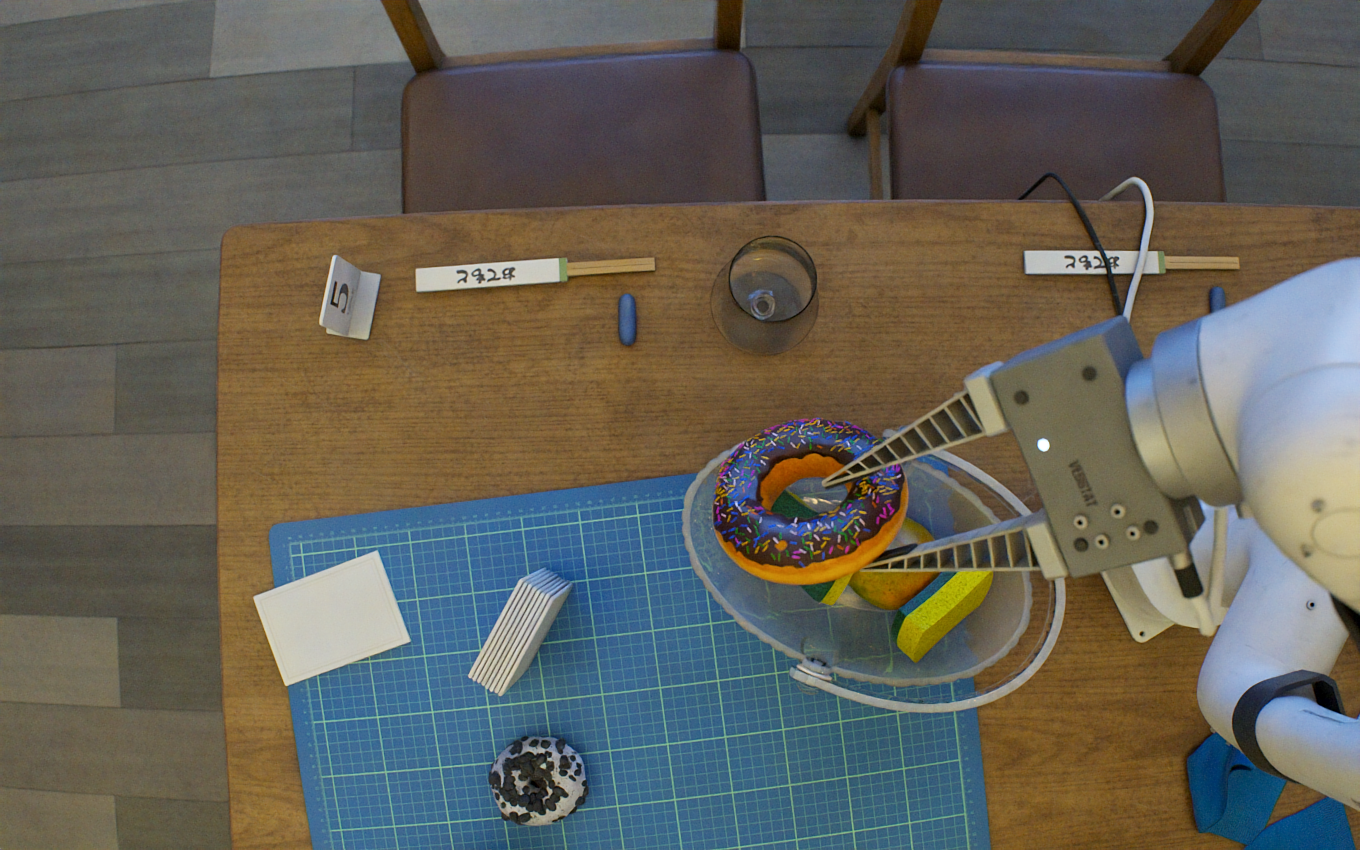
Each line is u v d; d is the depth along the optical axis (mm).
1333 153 1660
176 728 1596
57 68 1671
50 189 1656
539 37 1671
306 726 887
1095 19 1675
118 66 1671
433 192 1204
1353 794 497
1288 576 630
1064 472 439
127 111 1665
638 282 916
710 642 893
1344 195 1655
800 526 523
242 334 913
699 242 918
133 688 1600
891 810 883
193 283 1645
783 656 892
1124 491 424
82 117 1665
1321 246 919
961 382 910
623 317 906
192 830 1585
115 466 1625
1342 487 310
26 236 1651
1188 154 1207
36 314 1642
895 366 911
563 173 1201
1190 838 882
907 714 888
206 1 1678
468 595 895
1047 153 1204
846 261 917
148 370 1635
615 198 1199
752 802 883
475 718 888
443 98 1212
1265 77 1669
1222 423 371
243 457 906
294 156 1659
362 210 1652
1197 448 380
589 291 915
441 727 888
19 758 1591
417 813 882
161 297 1643
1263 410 340
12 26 1678
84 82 1669
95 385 1634
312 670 888
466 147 1206
